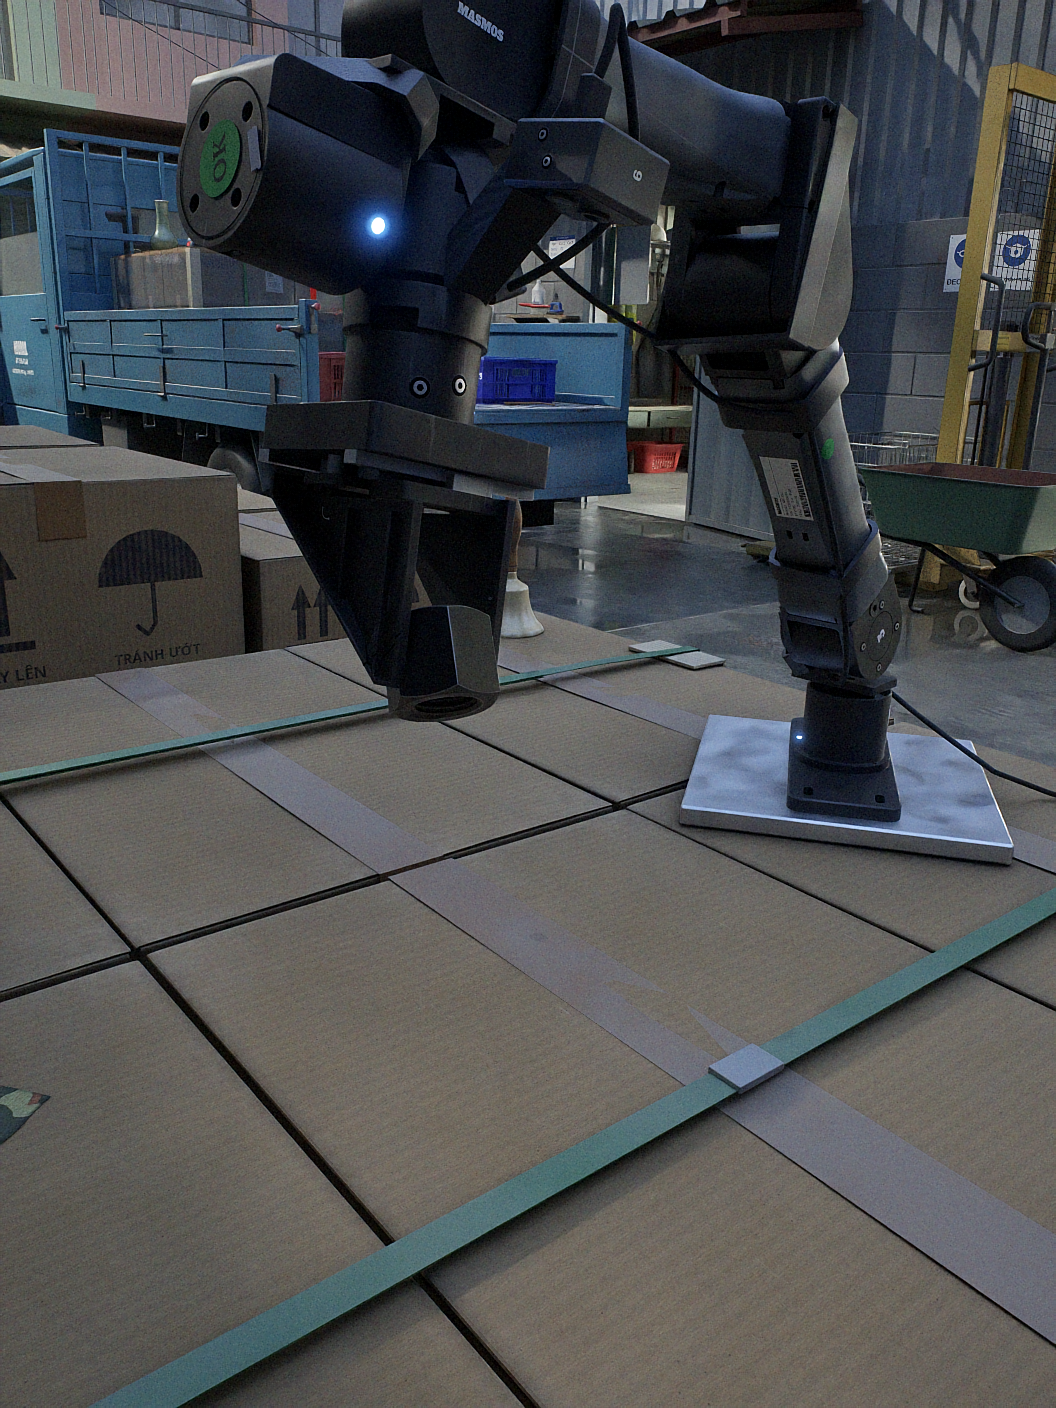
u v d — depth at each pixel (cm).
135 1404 33.4
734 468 632.3
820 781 79.5
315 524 46.9
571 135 38.3
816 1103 48.9
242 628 133.5
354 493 47.2
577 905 65.9
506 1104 48.3
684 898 67.3
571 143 38.3
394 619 43.5
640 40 534.7
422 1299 38.3
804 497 69.6
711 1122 47.5
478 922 63.5
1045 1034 54.6
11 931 61.3
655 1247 40.9
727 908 66.2
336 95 38.8
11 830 73.8
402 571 43.2
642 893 67.7
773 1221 42.2
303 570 135.8
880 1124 47.7
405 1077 49.9
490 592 47.0
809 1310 38.4
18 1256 39.7
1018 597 390.2
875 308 561.4
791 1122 47.6
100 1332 36.7
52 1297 38.0
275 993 56.0
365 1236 41.0
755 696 107.8
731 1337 37.2
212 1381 34.2
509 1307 38.1
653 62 49.7
